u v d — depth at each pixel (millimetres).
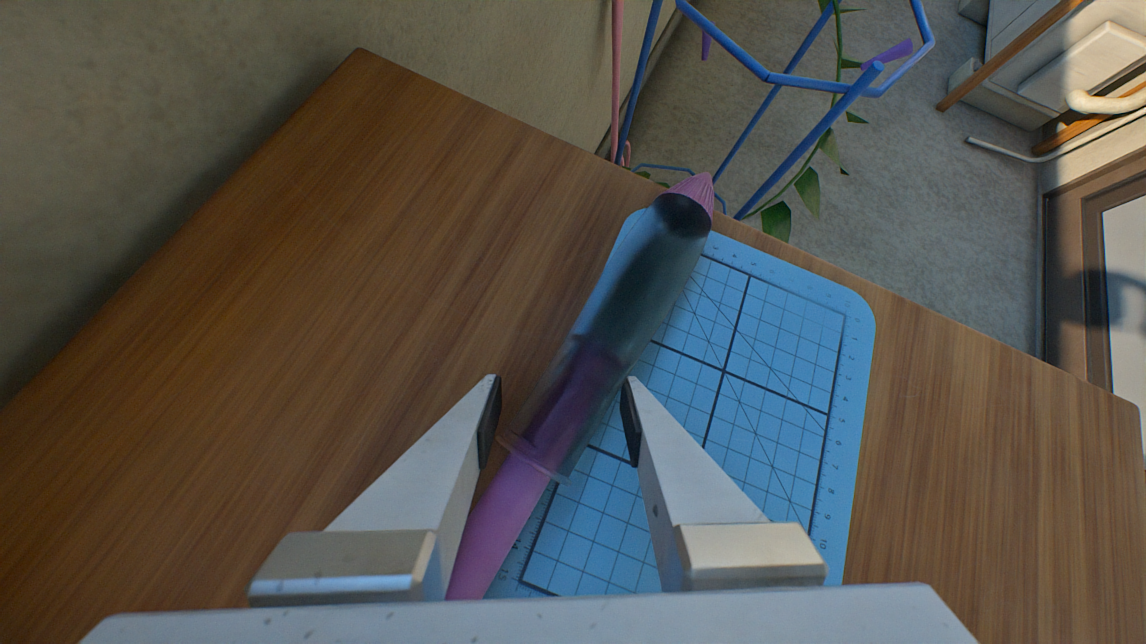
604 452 152
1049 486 176
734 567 72
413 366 155
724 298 181
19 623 116
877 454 170
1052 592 162
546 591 135
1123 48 1074
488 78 365
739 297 182
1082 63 1133
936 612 62
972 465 174
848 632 58
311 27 191
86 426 134
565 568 138
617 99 716
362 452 143
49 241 137
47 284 142
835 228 1162
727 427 162
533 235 180
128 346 143
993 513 169
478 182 185
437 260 170
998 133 1400
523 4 366
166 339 146
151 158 154
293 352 150
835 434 167
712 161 1178
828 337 182
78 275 149
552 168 193
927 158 1310
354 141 183
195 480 133
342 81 192
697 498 91
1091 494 178
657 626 57
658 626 57
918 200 1244
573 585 137
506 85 404
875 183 1242
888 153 1292
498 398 138
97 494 129
